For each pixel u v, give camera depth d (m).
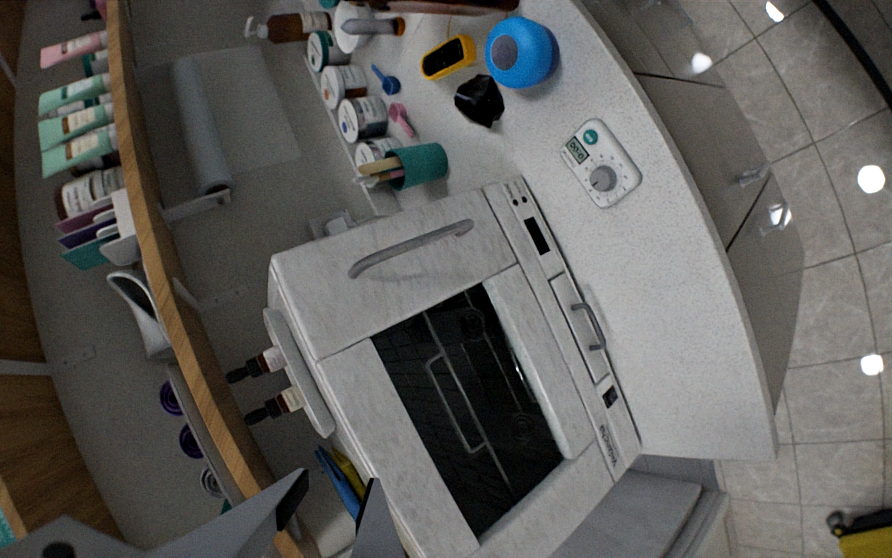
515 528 0.329
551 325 0.423
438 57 0.498
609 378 0.444
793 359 0.835
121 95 0.389
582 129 0.363
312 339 0.302
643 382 0.426
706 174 0.396
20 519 0.209
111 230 0.396
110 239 0.399
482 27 0.434
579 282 0.468
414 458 0.309
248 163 0.676
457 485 0.538
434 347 0.658
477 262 0.399
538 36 0.336
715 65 0.788
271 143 0.708
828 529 0.728
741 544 1.079
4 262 0.367
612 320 0.441
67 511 0.299
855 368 0.657
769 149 0.752
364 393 0.308
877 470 0.584
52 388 0.404
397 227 0.368
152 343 0.466
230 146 0.667
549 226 0.478
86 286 0.482
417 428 0.588
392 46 0.603
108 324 0.487
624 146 0.350
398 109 0.626
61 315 0.449
